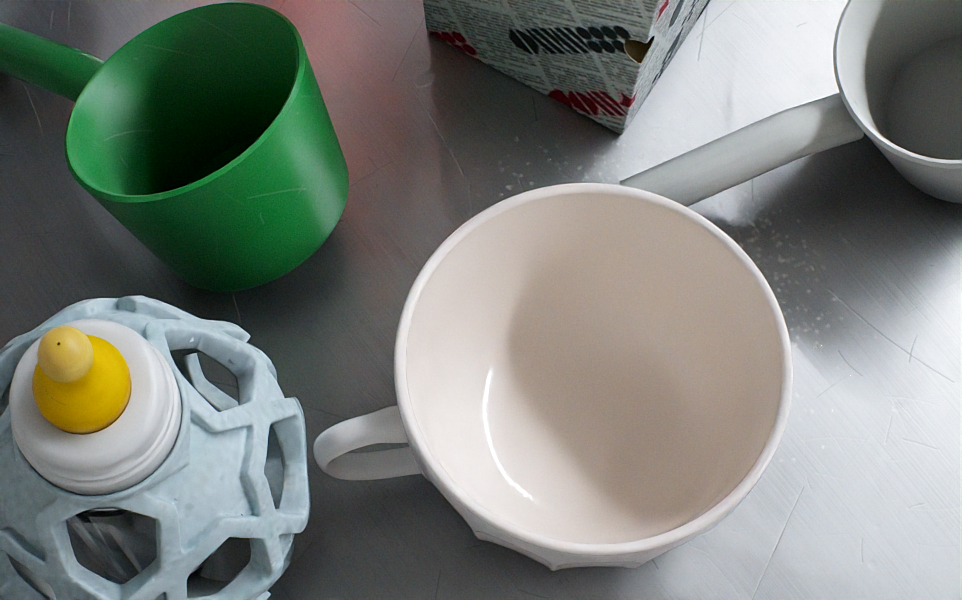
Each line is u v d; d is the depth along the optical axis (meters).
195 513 0.453
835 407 0.560
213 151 0.591
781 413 0.479
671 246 0.521
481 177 0.594
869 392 0.562
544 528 0.524
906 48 0.600
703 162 0.565
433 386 0.524
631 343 0.553
